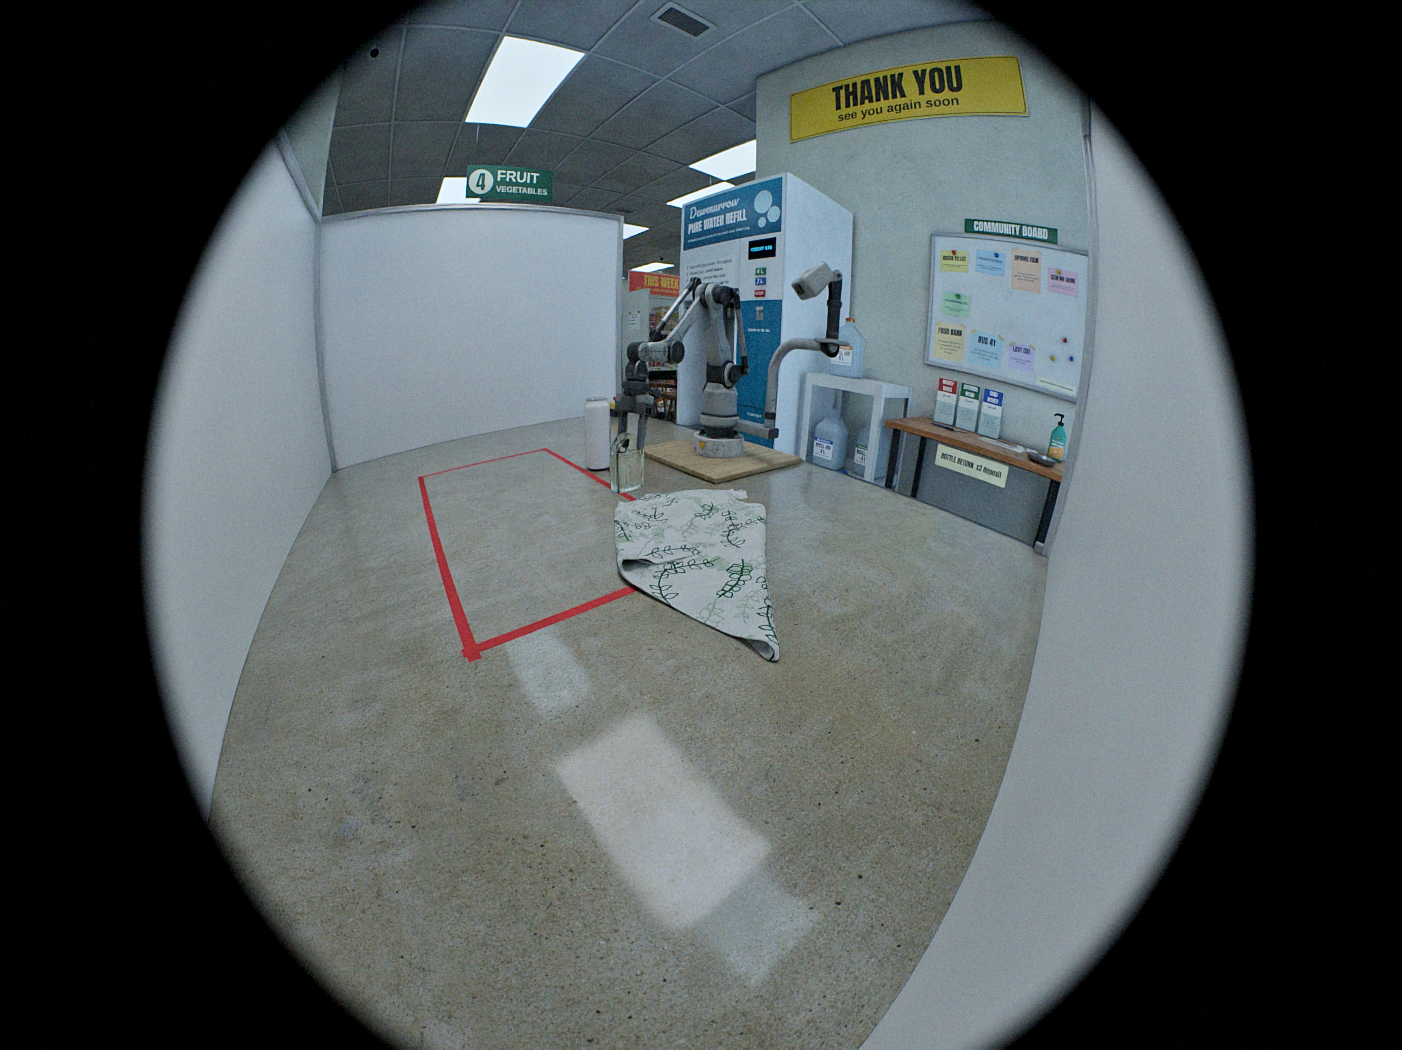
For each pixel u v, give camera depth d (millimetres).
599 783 278
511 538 644
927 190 1411
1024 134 909
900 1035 86
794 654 423
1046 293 1159
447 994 116
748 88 1946
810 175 1857
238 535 333
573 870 212
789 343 866
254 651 307
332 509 743
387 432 1174
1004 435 1527
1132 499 157
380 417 1139
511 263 1276
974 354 1531
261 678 277
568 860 218
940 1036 62
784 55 1510
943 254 1478
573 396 1664
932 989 101
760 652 424
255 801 161
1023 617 466
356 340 984
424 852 196
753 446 1209
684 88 1976
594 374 1695
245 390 372
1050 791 132
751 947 172
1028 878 98
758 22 1222
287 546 537
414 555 573
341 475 1001
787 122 1806
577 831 239
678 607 491
